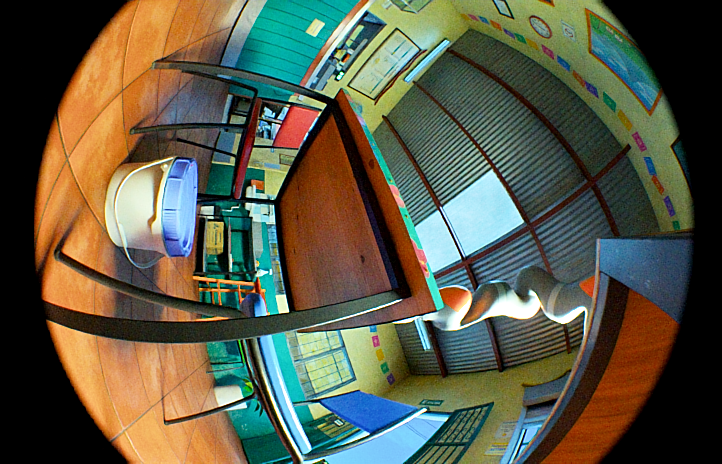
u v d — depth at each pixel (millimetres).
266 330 187
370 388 2466
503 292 555
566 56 586
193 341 126
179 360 566
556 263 1449
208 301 1820
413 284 371
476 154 2267
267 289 2437
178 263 970
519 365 1570
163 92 314
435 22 1770
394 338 3291
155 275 527
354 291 512
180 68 240
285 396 237
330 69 1467
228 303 1989
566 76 850
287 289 877
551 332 1355
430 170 2898
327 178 644
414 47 2255
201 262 1976
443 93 2556
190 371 674
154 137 386
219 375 1420
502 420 839
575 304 297
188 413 348
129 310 246
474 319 576
